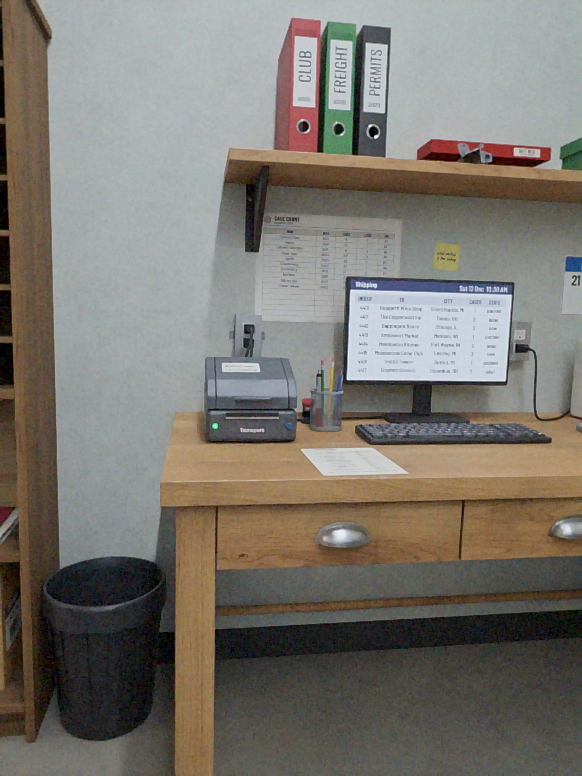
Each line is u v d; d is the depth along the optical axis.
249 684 1.696
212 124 1.610
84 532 1.699
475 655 1.871
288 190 1.662
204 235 1.644
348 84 1.417
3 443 1.625
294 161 1.402
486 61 1.699
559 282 1.819
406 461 1.186
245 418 1.296
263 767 1.388
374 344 1.591
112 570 1.659
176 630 1.067
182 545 1.049
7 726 1.462
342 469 1.108
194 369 1.687
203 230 1.642
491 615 1.932
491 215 1.759
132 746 1.444
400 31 1.652
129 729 1.485
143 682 1.495
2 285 1.307
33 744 1.442
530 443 1.390
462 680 1.741
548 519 1.145
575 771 1.401
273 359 1.425
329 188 1.670
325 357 1.739
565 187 1.579
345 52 1.406
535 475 1.108
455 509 1.113
